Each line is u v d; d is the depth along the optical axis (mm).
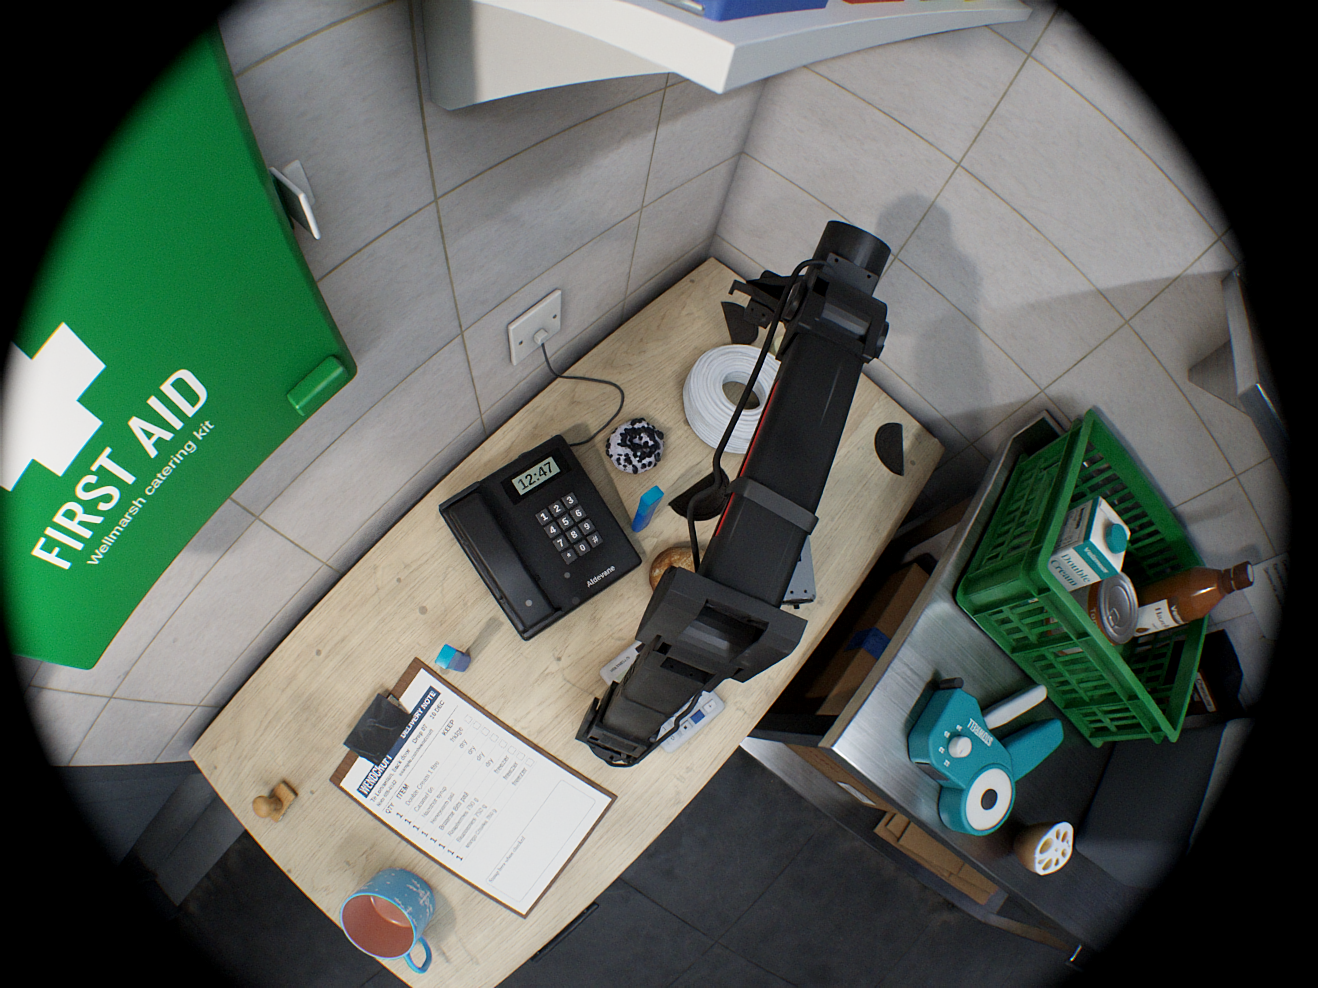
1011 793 541
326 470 560
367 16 221
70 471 167
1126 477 611
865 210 718
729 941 1223
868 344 375
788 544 346
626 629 755
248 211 181
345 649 691
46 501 159
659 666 417
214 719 648
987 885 1128
